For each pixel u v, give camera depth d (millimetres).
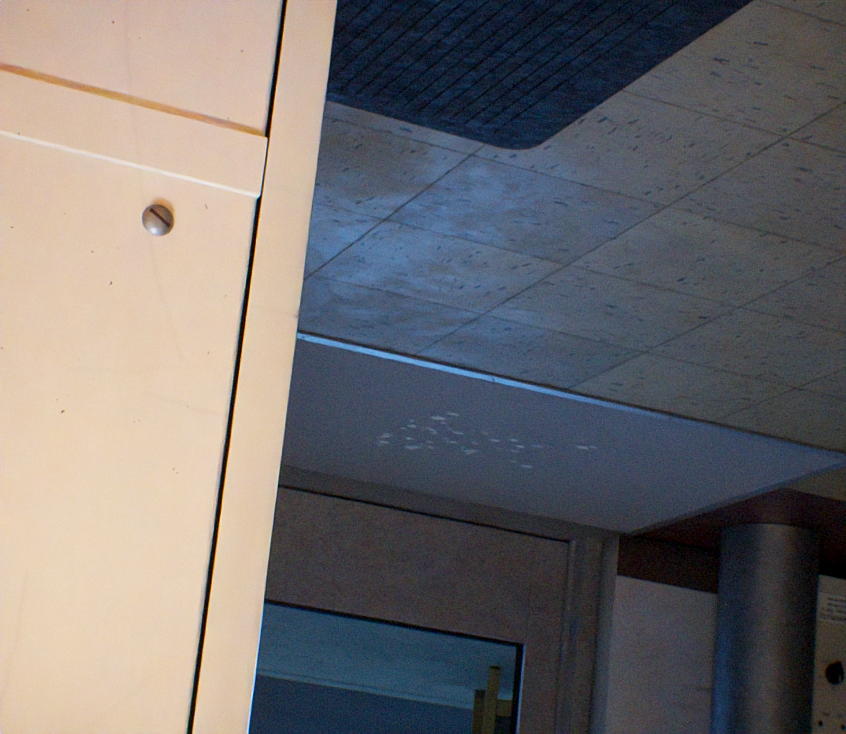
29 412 758
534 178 3022
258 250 807
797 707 4703
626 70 2648
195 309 792
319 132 831
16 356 761
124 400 773
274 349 801
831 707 4944
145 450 771
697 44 2573
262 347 799
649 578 5037
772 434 4129
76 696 741
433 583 4973
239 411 789
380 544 4943
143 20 811
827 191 2963
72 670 742
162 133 801
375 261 3414
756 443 4181
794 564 4782
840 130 2767
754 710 4684
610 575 5034
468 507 4921
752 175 2936
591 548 5085
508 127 2844
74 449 761
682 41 2562
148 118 800
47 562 748
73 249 778
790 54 2574
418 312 3636
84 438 764
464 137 2903
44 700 736
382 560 4936
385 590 4921
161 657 756
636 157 2915
